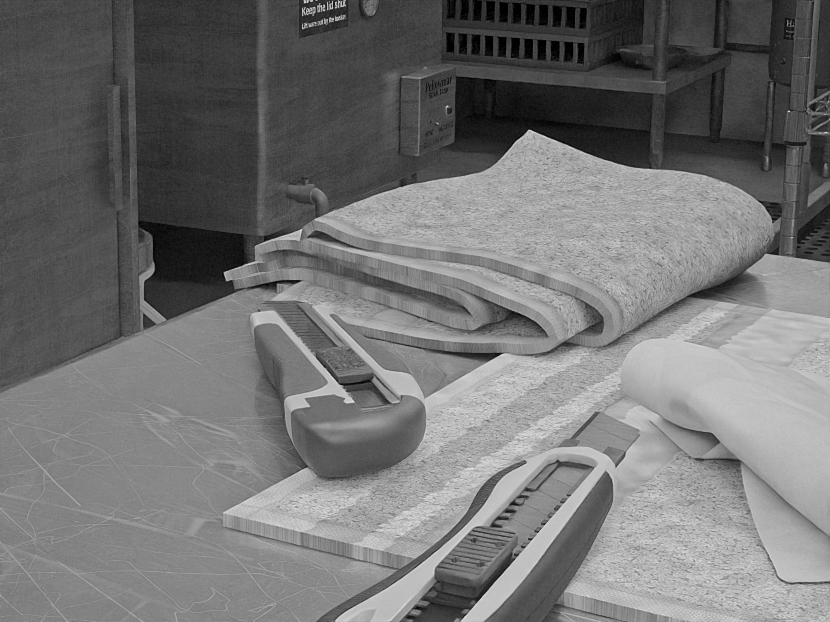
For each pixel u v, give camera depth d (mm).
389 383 592
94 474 577
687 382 568
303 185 3842
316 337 668
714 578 500
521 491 520
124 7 3023
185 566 512
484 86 6206
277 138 3792
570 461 539
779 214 4930
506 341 689
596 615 487
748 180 5387
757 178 5416
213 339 714
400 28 4244
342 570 512
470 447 594
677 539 525
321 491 555
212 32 3736
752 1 5860
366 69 4116
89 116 3012
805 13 2592
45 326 2977
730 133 5992
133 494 562
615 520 538
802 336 716
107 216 3096
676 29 5984
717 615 478
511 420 619
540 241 729
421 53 4363
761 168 5517
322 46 3916
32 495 560
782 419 532
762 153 5774
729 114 5978
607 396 644
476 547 472
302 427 558
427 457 584
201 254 4471
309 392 588
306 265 775
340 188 4076
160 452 597
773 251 2839
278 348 643
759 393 552
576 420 620
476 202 798
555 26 5538
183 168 3841
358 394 601
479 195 809
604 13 5528
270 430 618
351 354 626
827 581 499
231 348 704
